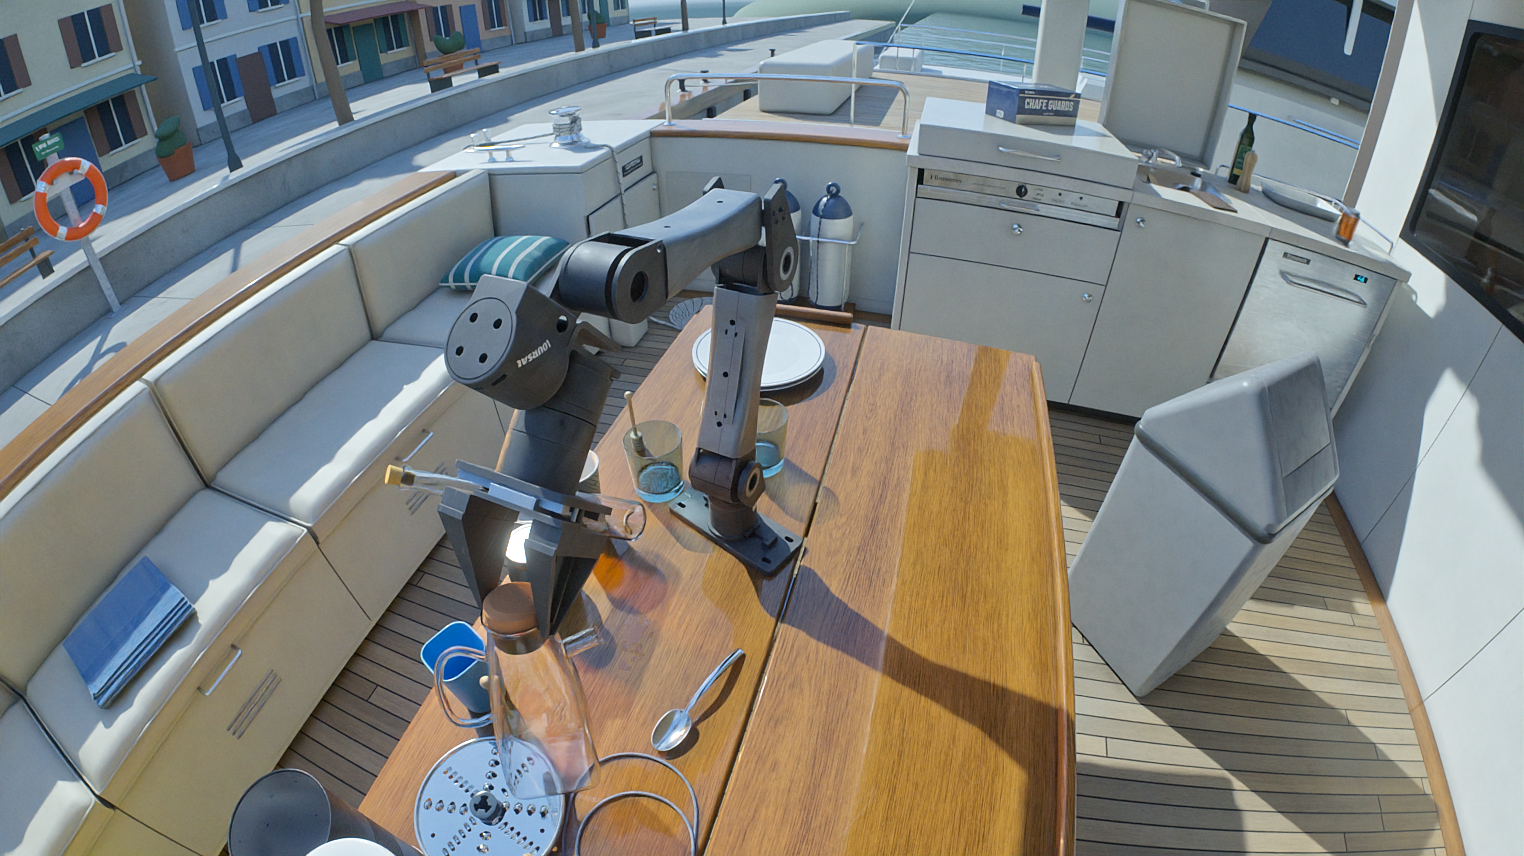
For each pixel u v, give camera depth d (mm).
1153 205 1591
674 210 2759
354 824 393
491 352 350
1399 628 1344
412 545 1614
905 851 528
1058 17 1871
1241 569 993
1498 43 1010
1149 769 1191
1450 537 1187
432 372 1653
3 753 665
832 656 701
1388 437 1549
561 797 554
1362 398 1719
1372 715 1168
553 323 383
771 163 2497
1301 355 983
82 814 650
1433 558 1249
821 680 677
